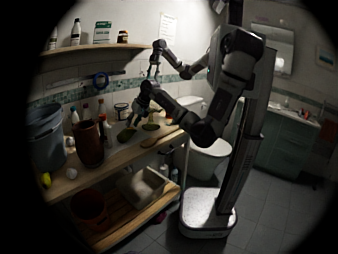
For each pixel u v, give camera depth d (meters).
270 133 1.600
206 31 1.628
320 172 1.562
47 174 0.336
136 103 0.642
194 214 0.933
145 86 0.598
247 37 0.344
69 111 0.690
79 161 0.513
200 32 1.539
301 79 1.525
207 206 1.009
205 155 1.376
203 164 1.468
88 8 0.528
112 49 0.819
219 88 0.453
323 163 1.516
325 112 1.391
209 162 1.414
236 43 0.352
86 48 0.541
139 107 0.642
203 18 1.487
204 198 1.084
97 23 0.570
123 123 0.909
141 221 0.871
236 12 0.508
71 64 0.614
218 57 0.489
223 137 2.503
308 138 1.310
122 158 0.598
